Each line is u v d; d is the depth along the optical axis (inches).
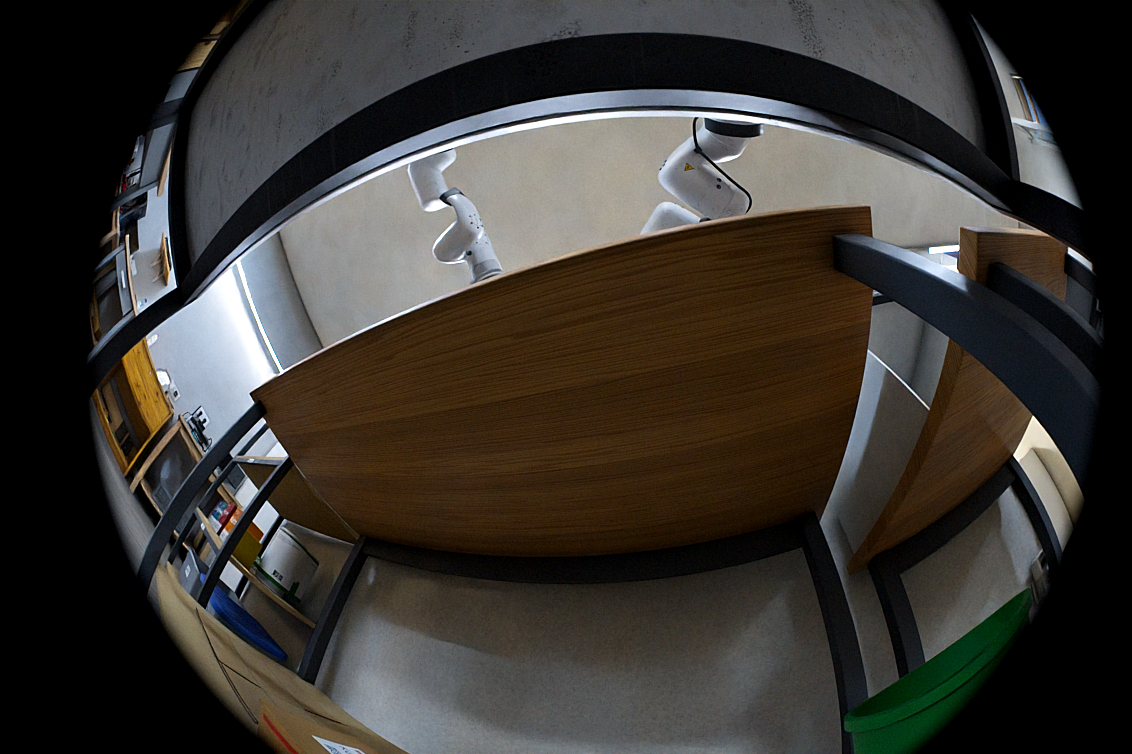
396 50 4.21
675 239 11.58
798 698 9.15
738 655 14.44
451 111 4.29
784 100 3.77
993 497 9.05
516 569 23.13
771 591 18.08
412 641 19.15
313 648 12.91
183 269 6.32
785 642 13.80
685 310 12.92
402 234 82.62
